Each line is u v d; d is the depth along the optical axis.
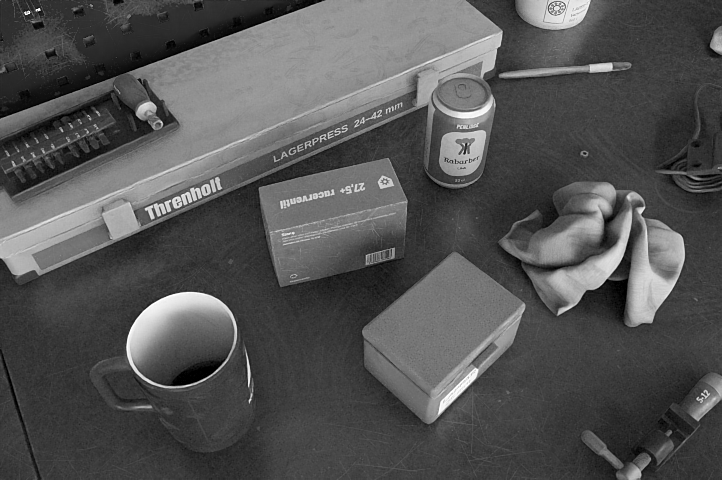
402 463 0.585
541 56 0.904
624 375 0.631
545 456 0.587
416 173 0.784
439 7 0.857
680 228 0.732
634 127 0.824
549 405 0.615
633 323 0.658
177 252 0.721
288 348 0.652
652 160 0.791
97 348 0.655
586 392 0.622
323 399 0.621
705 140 0.771
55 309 0.681
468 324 0.589
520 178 0.777
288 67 0.792
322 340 0.657
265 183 0.777
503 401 0.618
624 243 0.643
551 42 0.922
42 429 0.607
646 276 0.639
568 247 0.660
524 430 0.601
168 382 0.605
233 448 0.595
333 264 0.685
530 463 0.584
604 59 0.899
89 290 0.694
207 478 0.580
